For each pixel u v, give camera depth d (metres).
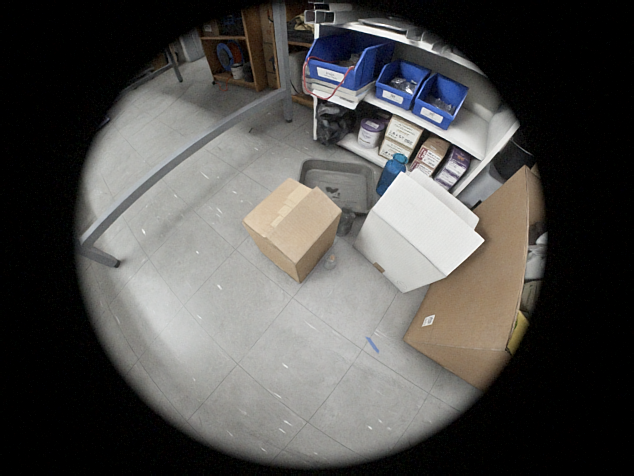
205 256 0.722
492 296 0.317
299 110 1.165
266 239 0.484
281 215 0.498
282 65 0.783
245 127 1.088
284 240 0.454
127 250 0.729
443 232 0.409
